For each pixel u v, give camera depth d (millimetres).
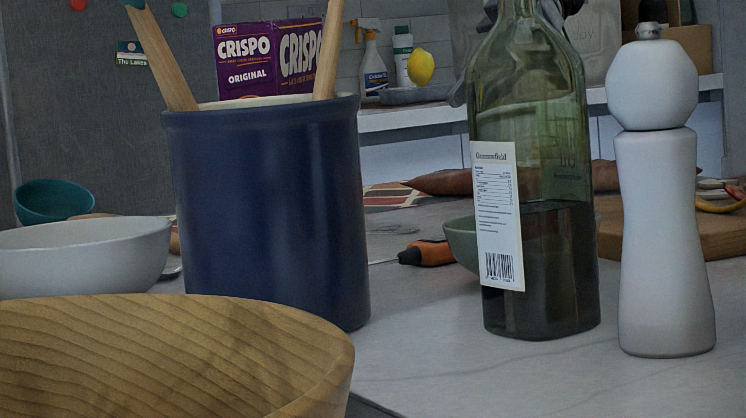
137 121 2973
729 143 1620
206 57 3029
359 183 967
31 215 1520
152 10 2969
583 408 732
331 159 934
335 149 937
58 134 2903
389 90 3514
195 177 932
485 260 904
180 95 950
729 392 739
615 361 821
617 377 786
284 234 923
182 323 545
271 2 3860
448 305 1019
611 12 3714
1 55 2780
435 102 3556
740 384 752
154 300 554
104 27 2927
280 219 921
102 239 1151
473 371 826
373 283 1130
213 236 931
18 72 2858
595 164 1539
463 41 3651
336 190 939
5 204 2867
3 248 1116
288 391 492
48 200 1593
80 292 1023
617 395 751
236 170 917
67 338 564
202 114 916
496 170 882
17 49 2854
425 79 3576
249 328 521
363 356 887
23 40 2857
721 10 1602
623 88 805
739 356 809
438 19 4090
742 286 998
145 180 2991
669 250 813
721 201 1257
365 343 922
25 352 566
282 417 370
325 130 929
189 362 541
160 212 3011
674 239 813
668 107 800
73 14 2897
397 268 1188
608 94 819
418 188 1620
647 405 728
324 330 470
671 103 800
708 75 3744
